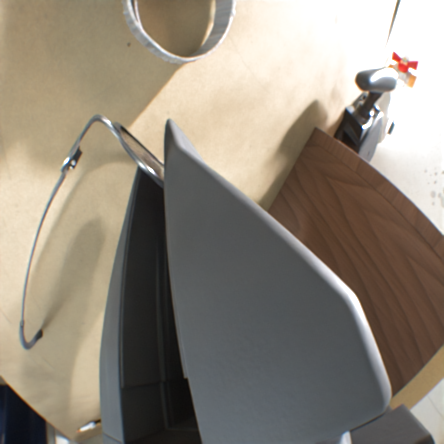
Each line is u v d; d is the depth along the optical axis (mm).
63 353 95
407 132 244
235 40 65
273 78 90
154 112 65
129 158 69
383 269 100
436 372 115
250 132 106
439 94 174
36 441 192
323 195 140
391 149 275
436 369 116
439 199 196
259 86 89
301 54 89
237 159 114
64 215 58
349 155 124
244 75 79
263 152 125
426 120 207
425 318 71
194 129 83
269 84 92
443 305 62
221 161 106
